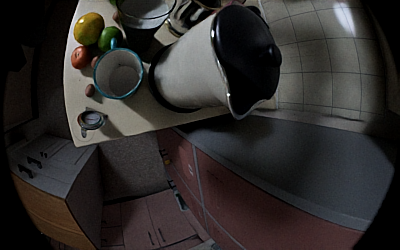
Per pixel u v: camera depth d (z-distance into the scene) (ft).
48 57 1.209
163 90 0.693
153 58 0.746
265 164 0.505
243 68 0.311
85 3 0.339
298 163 0.436
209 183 0.844
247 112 0.375
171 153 1.922
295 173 0.381
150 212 2.701
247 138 0.841
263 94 0.391
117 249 1.107
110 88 0.664
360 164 0.184
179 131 1.239
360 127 0.395
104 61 0.444
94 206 1.615
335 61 0.527
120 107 0.736
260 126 1.060
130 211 2.592
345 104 0.528
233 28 0.268
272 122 1.126
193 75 0.402
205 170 0.873
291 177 0.368
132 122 0.796
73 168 1.306
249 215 0.494
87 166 1.801
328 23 0.422
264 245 0.373
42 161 0.732
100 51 0.580
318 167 0.351
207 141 0.879
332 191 0.196
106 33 0.459
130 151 3.357
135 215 2.477
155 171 3.871
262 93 0.387
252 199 0.469
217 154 0.683
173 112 0.958
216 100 0.428
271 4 0.837
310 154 0.466
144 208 2.830
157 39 0.794
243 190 0.522
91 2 0.373
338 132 0.559
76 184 1.103
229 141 0.834
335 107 0.630
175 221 2.452
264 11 0.959
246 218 0.518
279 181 0.371
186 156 1.214
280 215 0.320
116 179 3.109
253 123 1.180
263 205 0.408
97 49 0.562
